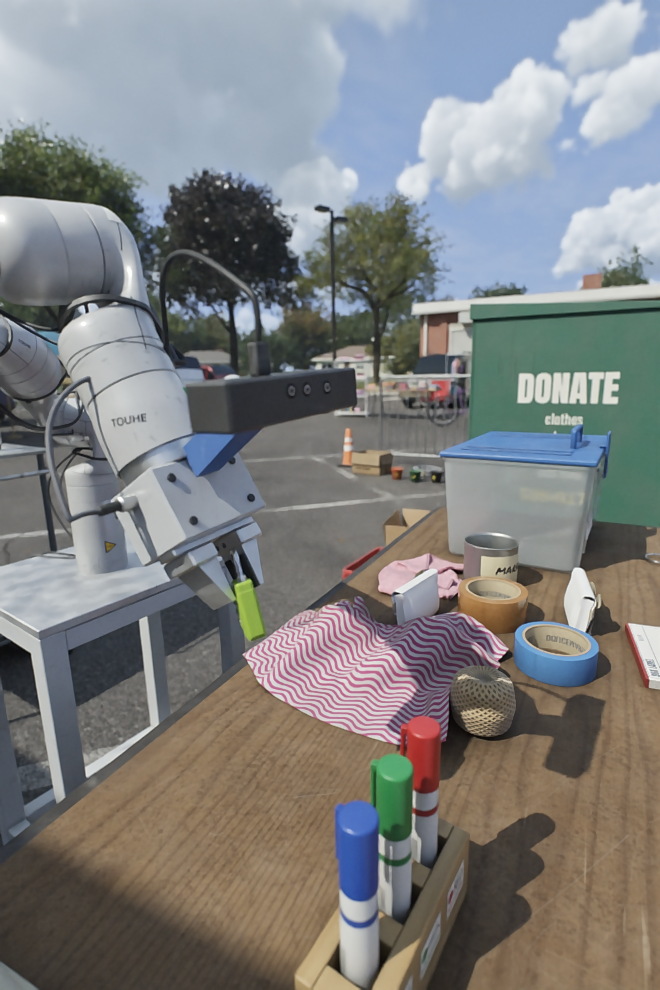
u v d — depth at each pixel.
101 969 0.333
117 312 0.354
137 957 0.340
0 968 0.304
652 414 1.797
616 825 0.432
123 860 0.409
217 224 34.584
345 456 6.416
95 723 1.698
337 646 0.679
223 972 0.330
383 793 0.298
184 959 0.338
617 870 0.393
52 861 0.409
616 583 0.923
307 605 2.543
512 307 1.923
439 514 1.396
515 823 0.436
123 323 0.352
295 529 3.807
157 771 0.501
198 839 0.426
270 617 2.423
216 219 32.758
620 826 0.431
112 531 0.975
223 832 0.432
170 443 0.344
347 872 0.266
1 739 1.028
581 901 0.371
